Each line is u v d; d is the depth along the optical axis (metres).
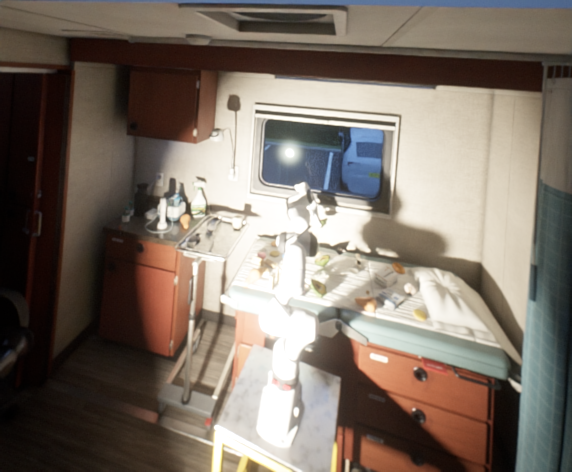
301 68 1.579
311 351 1.580
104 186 2.267
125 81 2.418
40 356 1.872
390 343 1.463
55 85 1.876
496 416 1.764
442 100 2.064
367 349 1.504
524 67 1.357
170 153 2.509
